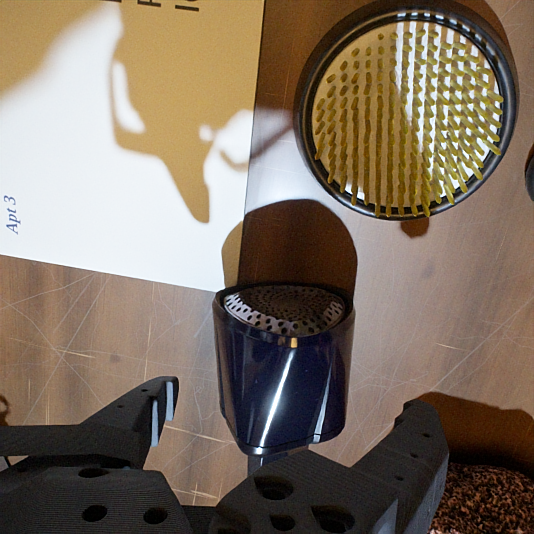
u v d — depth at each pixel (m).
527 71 0.167
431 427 0.132
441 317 0.200
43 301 0.227
